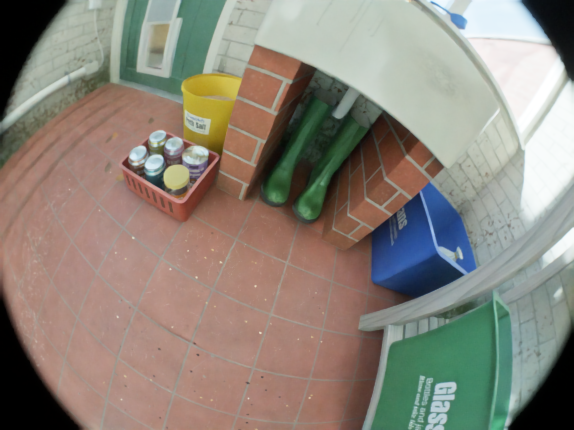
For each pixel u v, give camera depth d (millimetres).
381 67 206
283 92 308
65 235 204
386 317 389
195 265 396
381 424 152
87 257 235
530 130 236
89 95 452
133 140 489
